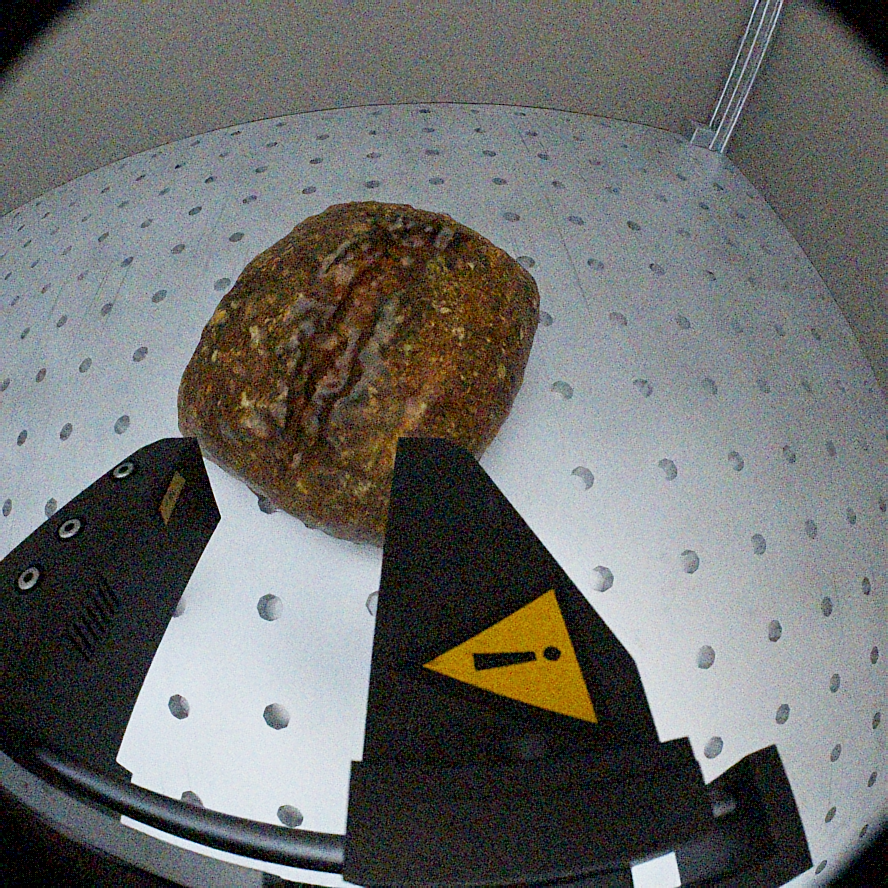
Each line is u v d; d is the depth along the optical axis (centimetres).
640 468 22.0
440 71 35.4
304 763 15.4
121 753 14.1
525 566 6.6
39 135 26.8
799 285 30.6
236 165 32.9
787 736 15.7
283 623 18.0
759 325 27.5
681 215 32.5
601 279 27.7
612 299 27.0
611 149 36.7
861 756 14.1
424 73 35.5
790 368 26.0
